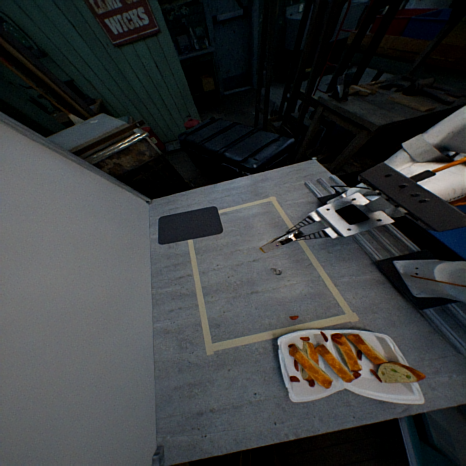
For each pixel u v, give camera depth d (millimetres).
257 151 1047
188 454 287
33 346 204
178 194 667
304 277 418
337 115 941
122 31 1229
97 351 269
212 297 426
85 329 266
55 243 276
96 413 236
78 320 262
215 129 1271
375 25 1069
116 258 388
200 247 514
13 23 1088
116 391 272
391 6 771
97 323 287
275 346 351
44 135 769
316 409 293
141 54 1384
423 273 322
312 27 852
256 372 333
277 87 2863
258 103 1888
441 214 127
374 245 436
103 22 1167
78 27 1169
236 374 336
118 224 443
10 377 179
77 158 384
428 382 290
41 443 180
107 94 1606
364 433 697
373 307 362
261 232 510
